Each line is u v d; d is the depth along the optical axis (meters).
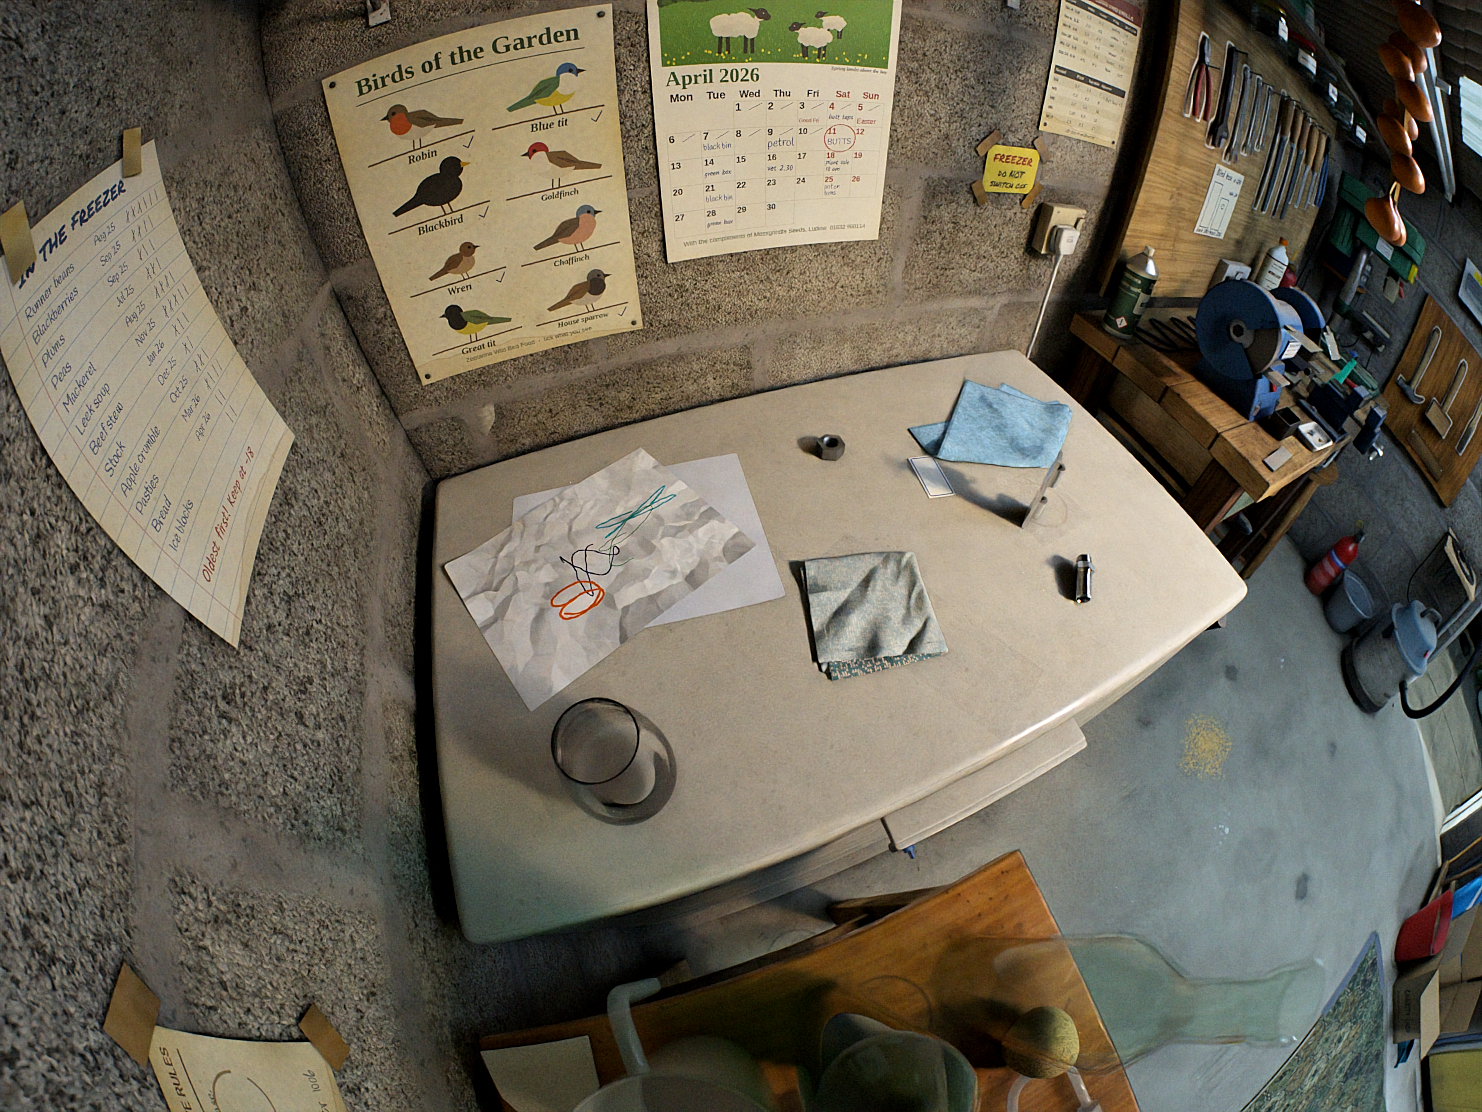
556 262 0.547
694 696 0.457
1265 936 0.803
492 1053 0.256
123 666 0.136
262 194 0.286
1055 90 0.523
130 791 0.115
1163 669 1.344
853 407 0.702
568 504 0.592
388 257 0.456
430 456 0.677
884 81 0.484
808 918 1.012
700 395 0.785
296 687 0.291
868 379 0.744
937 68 0.483
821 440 0.634
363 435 0.497
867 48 0.446
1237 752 1.157
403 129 0.361
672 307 0.654
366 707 0.378
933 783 0.408
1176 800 1.102
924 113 0.532
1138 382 0.791
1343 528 1.379
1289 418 0.670
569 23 0.343
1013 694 0.451
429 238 0.463
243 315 0.280
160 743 0.149
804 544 0.558
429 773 0.452
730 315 0.694
